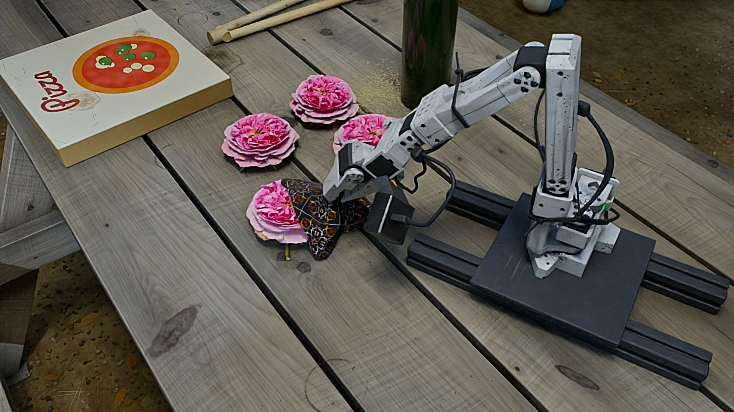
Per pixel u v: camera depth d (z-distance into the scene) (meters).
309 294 0.731
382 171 0.669
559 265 0.706
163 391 0.652
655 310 0.715
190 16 1.160
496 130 0.934
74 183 0.859
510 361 0.671
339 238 0.790
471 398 0.642
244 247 0.780
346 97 0.933
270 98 0.989
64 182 0.860
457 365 0.668
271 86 1.011
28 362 1.515
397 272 0.753
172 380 0.657
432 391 0.648
